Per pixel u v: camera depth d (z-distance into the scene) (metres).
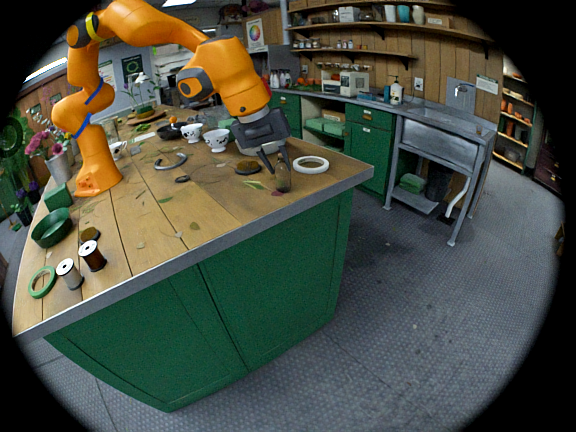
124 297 0.447
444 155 1.475
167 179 0.783
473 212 1.898
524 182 2.436
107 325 0.492
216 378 0.923
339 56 2.312
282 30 2.684
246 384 1.025
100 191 0.761
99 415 0.755
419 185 1.894
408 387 0.901
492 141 1.434
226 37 0.373
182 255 0.495
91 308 0.404
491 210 1.961
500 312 1.089
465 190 1.717
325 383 1.003
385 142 1.821
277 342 1.059
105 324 0.488
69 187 0.864
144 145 1.155
